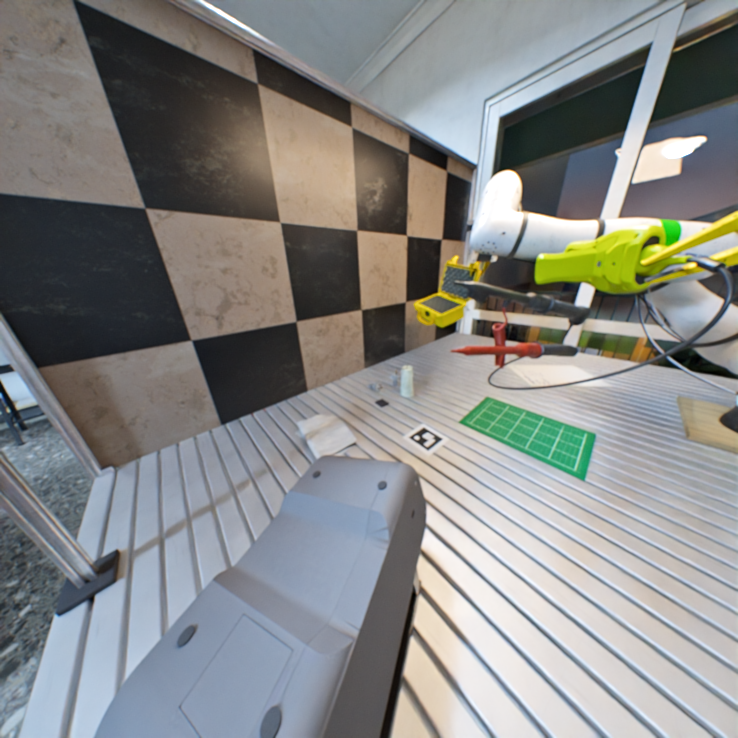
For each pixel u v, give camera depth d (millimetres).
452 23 1335
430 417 746
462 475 529
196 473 565
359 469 364
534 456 570
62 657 295
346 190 830
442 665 280
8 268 422
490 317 1651
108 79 442
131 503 496
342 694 172
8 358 434
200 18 497
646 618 307
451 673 271
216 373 696
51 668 287
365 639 203
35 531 307
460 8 1290
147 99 479
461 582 350
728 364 643
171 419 649
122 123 466
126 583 368
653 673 266
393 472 337
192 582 363
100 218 477
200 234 590
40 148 413
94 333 512
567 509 447
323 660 175
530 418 711
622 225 509
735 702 247
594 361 1107
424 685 264
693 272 288
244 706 164
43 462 1758
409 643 289
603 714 243
